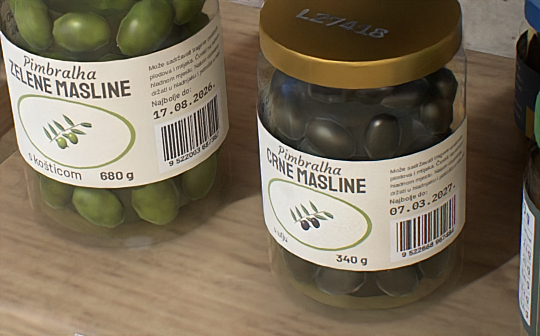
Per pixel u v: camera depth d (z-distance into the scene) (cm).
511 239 58.6
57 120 57.4
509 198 60.9
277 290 57.1
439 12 51.8
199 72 57.5
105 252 60.1
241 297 57.0
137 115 56.7
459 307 55.4
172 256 59.5
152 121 57.0
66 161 58.2
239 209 61.8
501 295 55.8
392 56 49.5
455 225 54.4
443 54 50.5
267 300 56.7
